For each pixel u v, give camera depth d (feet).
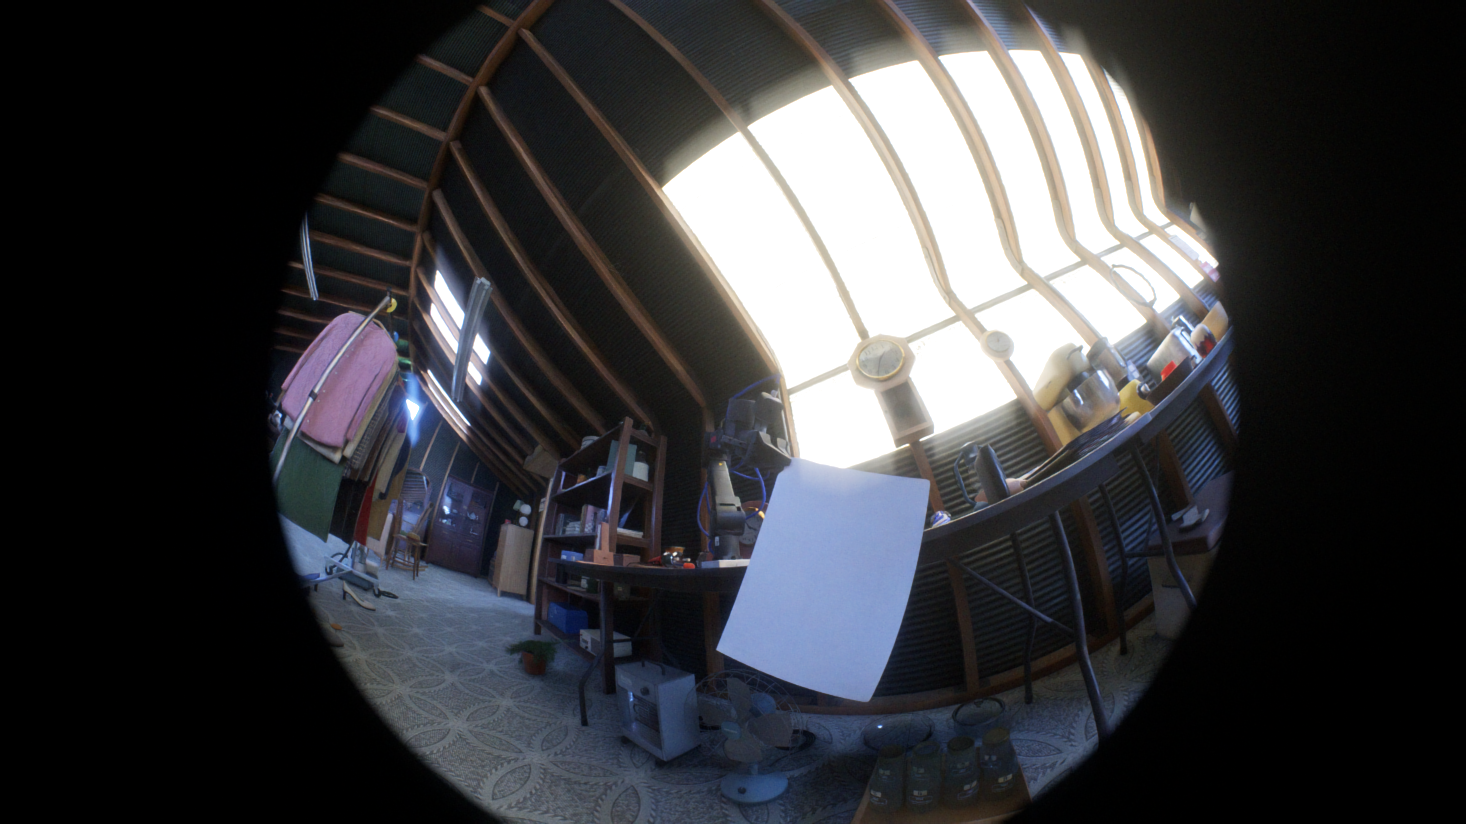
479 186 3.298
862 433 4.205
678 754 1.182
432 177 2.398
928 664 1.967
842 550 0.954
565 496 6.457
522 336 5.995
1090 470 0.633
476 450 11.693
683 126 3.161
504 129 2.355
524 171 3.452
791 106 2.802
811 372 5.457
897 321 4.709
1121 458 1.392
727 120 3.082
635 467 5.873
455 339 6.260
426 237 3.824
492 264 4.950
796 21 1.493
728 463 2.685
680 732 1.399
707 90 2.445
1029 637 1.038
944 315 4.177
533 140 2.980
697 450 6.259
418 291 5.423
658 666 2.147
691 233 4.335
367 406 1.181
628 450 5.690
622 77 2.339
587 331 6.098
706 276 5.024
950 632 2.060
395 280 4.117
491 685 1.315
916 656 2.112
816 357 5.482
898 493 0.959
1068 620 1.110
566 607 4.763
